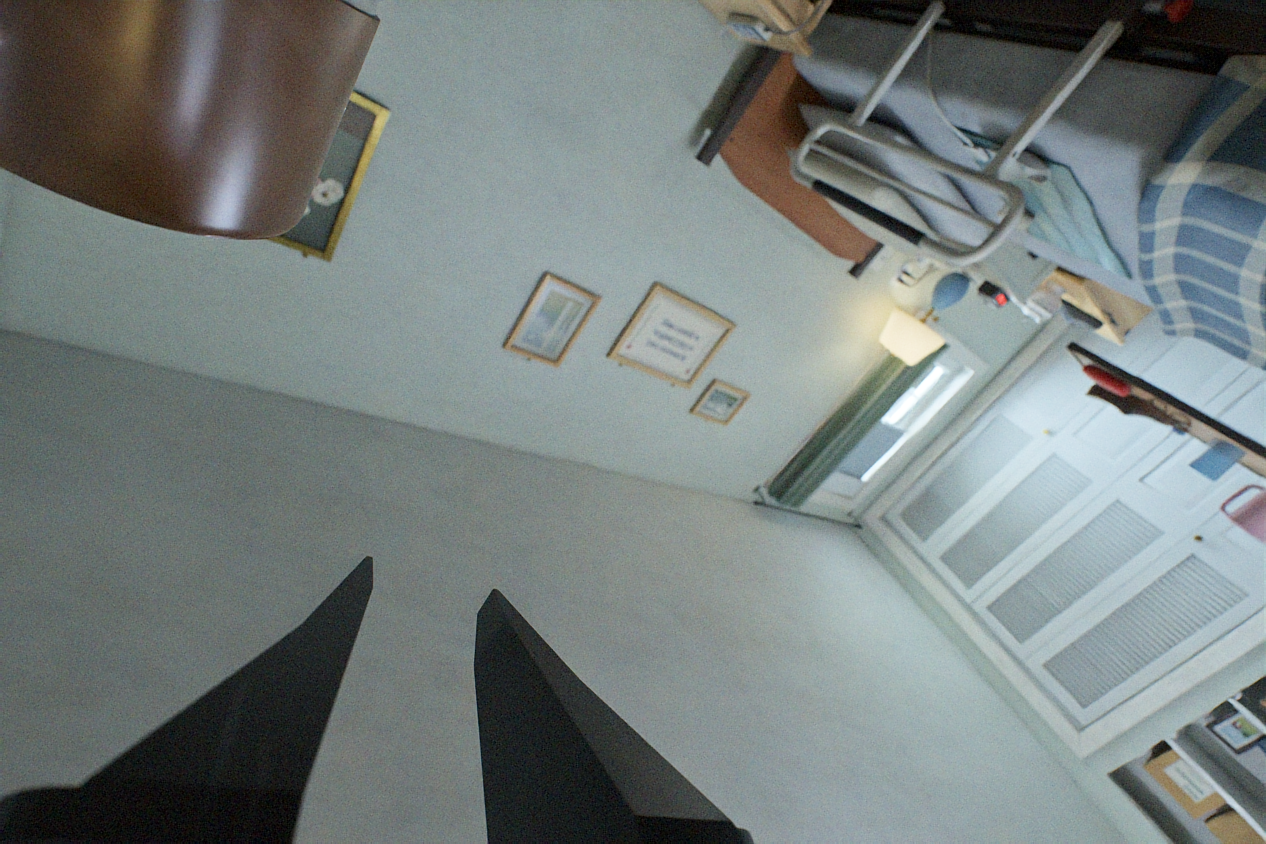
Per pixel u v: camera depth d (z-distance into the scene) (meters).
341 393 1.925
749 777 1.655
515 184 1.721
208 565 1.264
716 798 1.531
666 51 1.648
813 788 1.763
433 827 1.103
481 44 1.467
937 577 3.532
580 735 0.105
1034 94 1.084
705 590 2.325
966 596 3.383
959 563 3.463
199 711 0.072
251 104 0.100
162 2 0.085
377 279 1.738
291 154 0.113
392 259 1.719
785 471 3.176
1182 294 1.271
